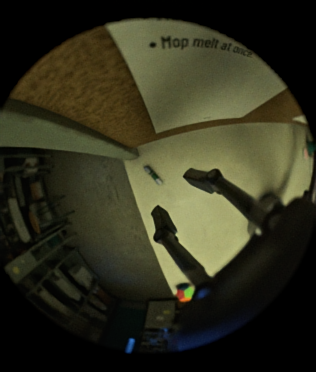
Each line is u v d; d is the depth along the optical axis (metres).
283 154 0.168
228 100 0.064
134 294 1.632
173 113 0.089
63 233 1.492
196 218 0.254
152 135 0.147
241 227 0.239
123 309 1.444
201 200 0.245
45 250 1.117
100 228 1.333
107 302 1.454
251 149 0.199
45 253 1.085
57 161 1.271
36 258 0.845
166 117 0.095
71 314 0.616
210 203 0.242
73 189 1.295
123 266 1.429
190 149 0.228
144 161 0.248
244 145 0.201
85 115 0.054
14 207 0.583
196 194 0.244
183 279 0.303
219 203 0.239
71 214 1.391
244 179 0.217
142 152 0.245
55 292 0.757
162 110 0.079
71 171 1.251
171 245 0.053
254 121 0.127
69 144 0.066
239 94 0.051
